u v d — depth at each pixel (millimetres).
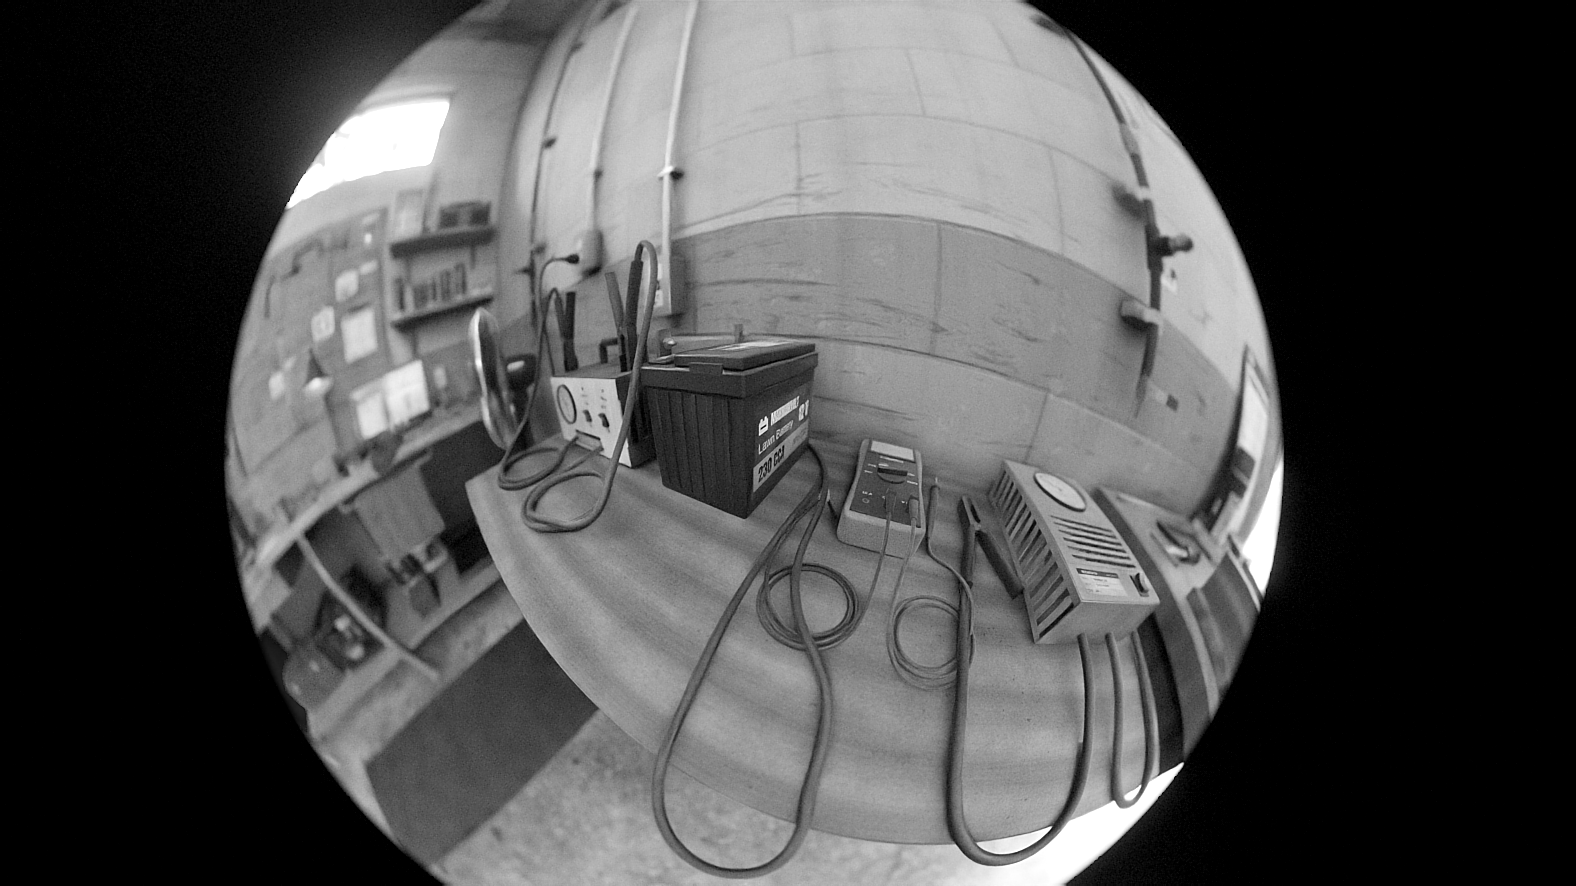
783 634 162
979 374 281
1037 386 234
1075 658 70
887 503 210
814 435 453
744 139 246
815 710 112
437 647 443
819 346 384
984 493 298
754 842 199
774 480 319
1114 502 156
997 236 178
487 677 472
